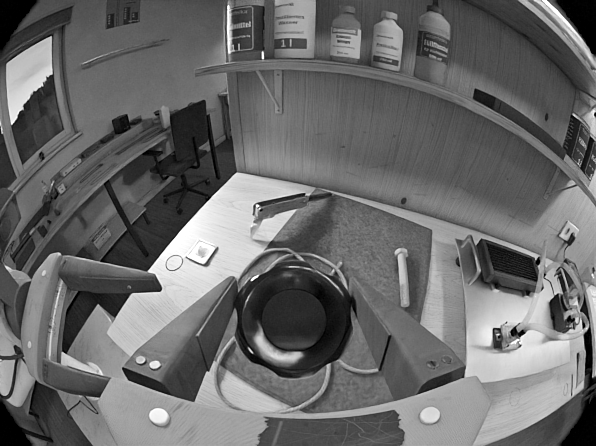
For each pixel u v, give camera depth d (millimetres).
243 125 655
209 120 1904
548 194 349
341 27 288
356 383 305
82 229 1310
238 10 289
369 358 338
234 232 566
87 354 349
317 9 345
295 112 575
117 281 116
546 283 333
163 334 71
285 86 528
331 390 298
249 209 632
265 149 693
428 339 68
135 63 1260
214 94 2615
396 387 63
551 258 458
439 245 539
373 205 656
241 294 130
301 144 641
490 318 311
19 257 448
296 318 129
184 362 62
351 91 484
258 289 132
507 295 342
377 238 553
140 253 1596
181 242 535
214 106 2721
